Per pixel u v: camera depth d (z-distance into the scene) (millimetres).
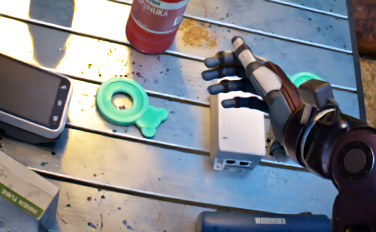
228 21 958
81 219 680
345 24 1034
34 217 571
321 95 488
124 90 808
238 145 769
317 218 739
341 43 1002
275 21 988
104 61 838
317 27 1007
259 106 661
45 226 625
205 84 866
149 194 731
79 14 877
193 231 714
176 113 820
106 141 759
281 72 617
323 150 523
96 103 784
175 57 881
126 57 854
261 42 950
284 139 558
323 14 1041
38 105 703
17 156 705
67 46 835
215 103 818
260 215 721
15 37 816
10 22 829
